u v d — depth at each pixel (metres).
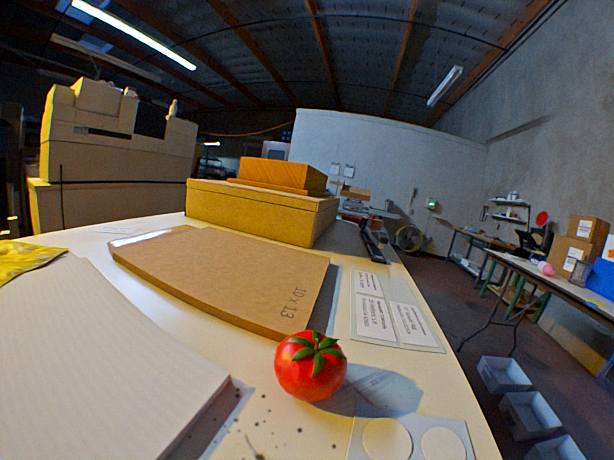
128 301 0.152
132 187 1.062
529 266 0.854
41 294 0.097
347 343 0.191
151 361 0.105
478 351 1.215
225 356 0.144
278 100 9.851
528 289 1.911
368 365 0.162
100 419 0.050
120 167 0.938
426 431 0.092
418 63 4.522
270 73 6.443
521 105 2.238
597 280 0.472
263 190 0.490
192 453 0.063
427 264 3.639
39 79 2.938
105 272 0.191
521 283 1.601
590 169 1.046
